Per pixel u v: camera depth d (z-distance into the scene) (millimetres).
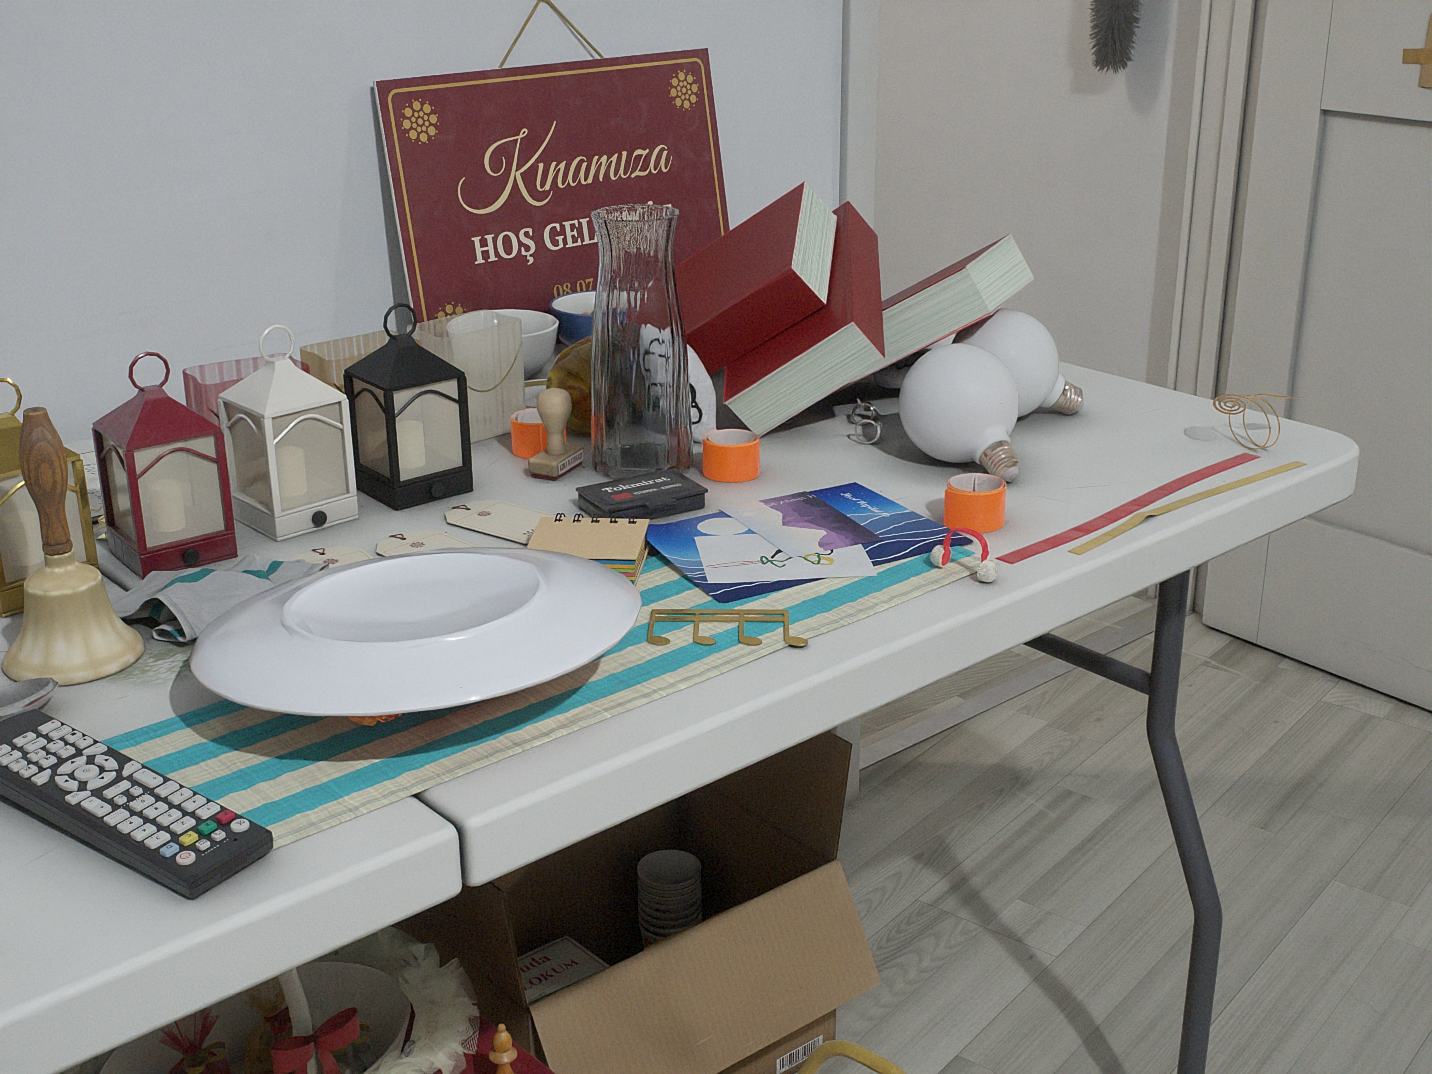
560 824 911
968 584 1146
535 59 1680
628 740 948
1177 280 2746
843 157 1987
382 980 1435
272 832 859
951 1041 1852
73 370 1460
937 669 1095
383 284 1637
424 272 1609
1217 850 2202
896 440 1428
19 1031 733
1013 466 1316
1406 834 2234
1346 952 1996
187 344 1522
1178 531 1243
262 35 1490
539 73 1668
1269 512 1322
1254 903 2090
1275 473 1343
